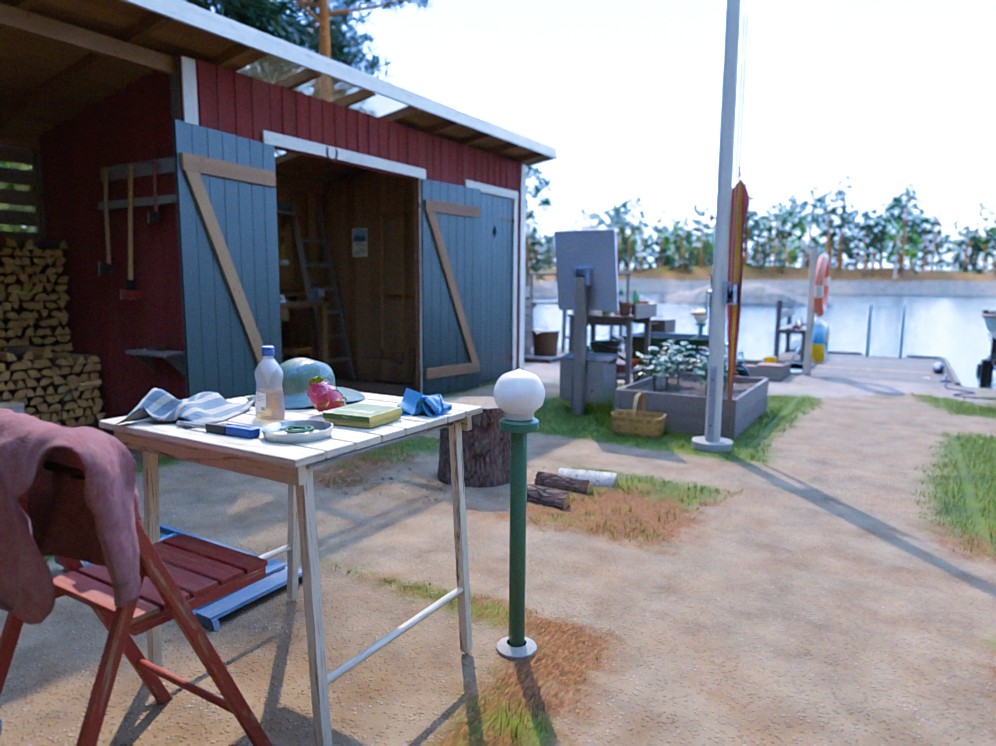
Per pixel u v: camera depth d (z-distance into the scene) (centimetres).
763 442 457.3
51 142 488.6
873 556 268.2
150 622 130.0
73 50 397.0
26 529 116.1
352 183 722.8
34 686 178.7
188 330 405.1
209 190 413.3
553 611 221.4
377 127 553.7
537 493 331.5
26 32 340.7
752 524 303.3
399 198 692.4
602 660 192.7
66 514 125.4
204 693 151.9
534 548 274.2
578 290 543.1
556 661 192.0
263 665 189.1
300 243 705.3
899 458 421.5
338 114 514.7
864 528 299.1
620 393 510.6
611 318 587.6
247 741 157.8
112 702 172.1
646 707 171.4
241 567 149.7
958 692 178.5
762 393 555.0
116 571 112.5
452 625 211.9
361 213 720.8
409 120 593.2
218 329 426.0
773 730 162.8
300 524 141.8
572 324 606.1
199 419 163.0
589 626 211.8
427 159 613.4
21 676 183.2
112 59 413.9
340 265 744.4
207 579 143.1
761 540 284.3
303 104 485.7
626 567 256.3
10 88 433.5
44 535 133.0
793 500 337.6
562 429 499.9
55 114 481.8
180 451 156.3
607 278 542.7
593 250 542.2
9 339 464.7
